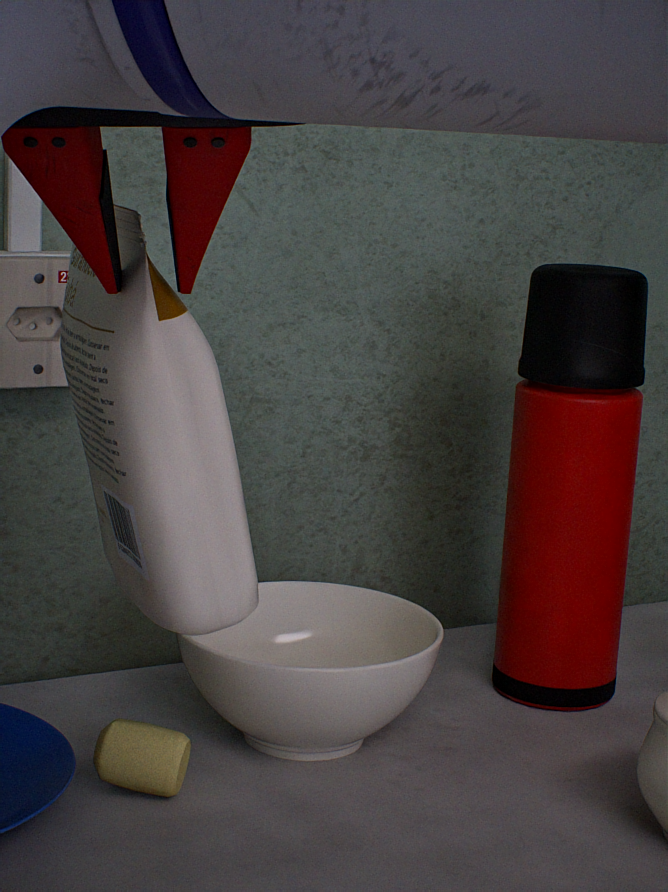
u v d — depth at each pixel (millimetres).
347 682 790
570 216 1074
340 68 233
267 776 816
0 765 792
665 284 1126
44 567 948
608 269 903
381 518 1055
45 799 735
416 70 230
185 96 251
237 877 708
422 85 233
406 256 1020
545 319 890
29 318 880
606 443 892
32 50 240
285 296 984
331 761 839
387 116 247
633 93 225
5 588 939
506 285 1062
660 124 233
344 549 1047
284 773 821
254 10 226
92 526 957
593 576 909
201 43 234
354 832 758
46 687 922
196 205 521
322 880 709
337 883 707
